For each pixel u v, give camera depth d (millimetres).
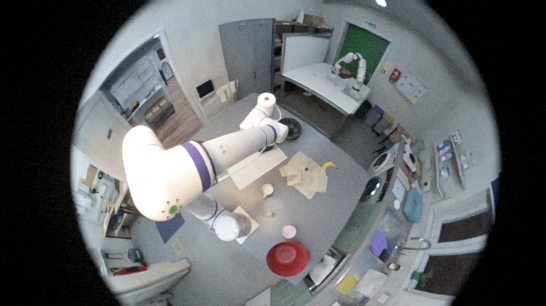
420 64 746
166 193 137
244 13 745
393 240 789
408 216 789
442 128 819
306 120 2078
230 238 561
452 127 558
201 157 216
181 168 173
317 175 1043
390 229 937
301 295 682
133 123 2141
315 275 771
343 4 757
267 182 1015
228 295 1024
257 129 444
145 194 104
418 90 1152
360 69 1149
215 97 1726
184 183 175
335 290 575
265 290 1108
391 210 861
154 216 118
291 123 1248
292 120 1216
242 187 979
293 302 601
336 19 1205
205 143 263
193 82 1200
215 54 1104
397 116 1971
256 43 1065
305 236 864
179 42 562
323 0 860
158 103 1709
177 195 160
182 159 180
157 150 160
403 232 765
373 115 2243
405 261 534
